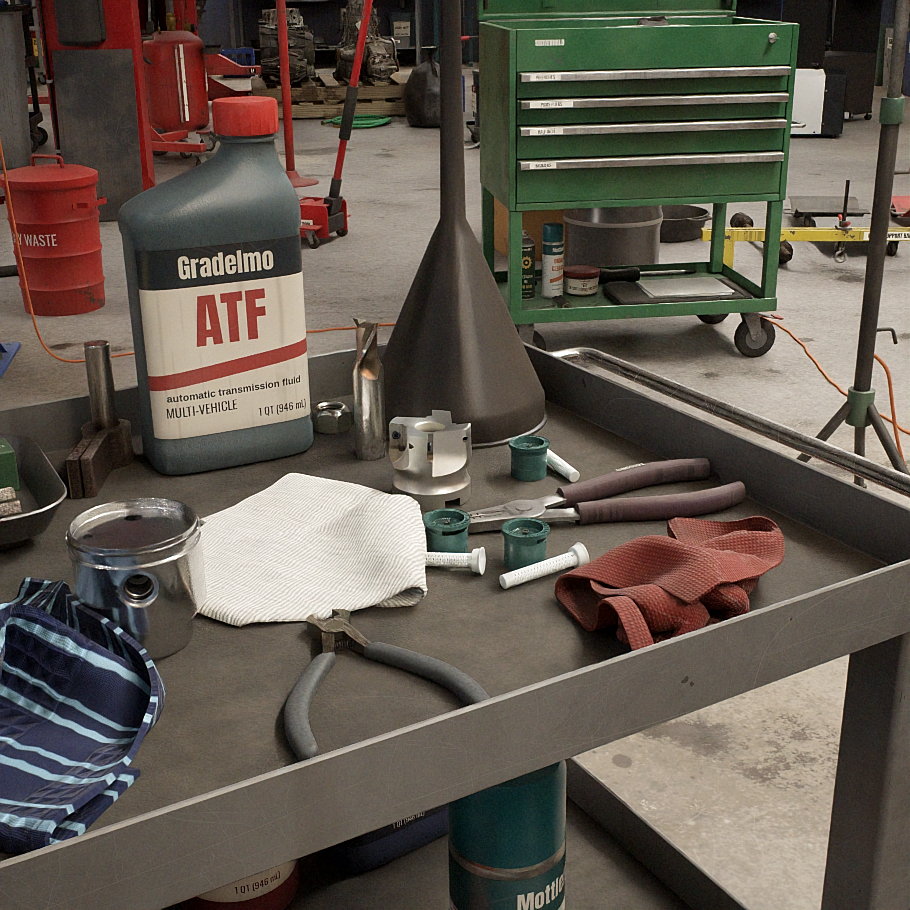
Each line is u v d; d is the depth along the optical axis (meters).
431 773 0.481
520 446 0.785
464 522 0.672
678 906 0.888
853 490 0.680
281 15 6.632
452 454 0.737
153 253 0.740
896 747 0.642
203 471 0.801
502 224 5.163
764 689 2.090
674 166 3.527
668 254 5.171
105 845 0.418
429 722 0.474
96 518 0.595
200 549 0.584
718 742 1.951
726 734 1.971
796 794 1.827
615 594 0.592
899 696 0.631
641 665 0.522
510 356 0.844
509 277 3.581
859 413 2.487
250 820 0.445
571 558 0.658
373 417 0.805
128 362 3.860
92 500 0.760
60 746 0.511
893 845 0.669
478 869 0.675
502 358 0.839
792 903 1.617
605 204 3.537
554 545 0.693
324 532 0.681
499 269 4.959
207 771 0.503
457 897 0.694
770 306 3.717
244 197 0.753
